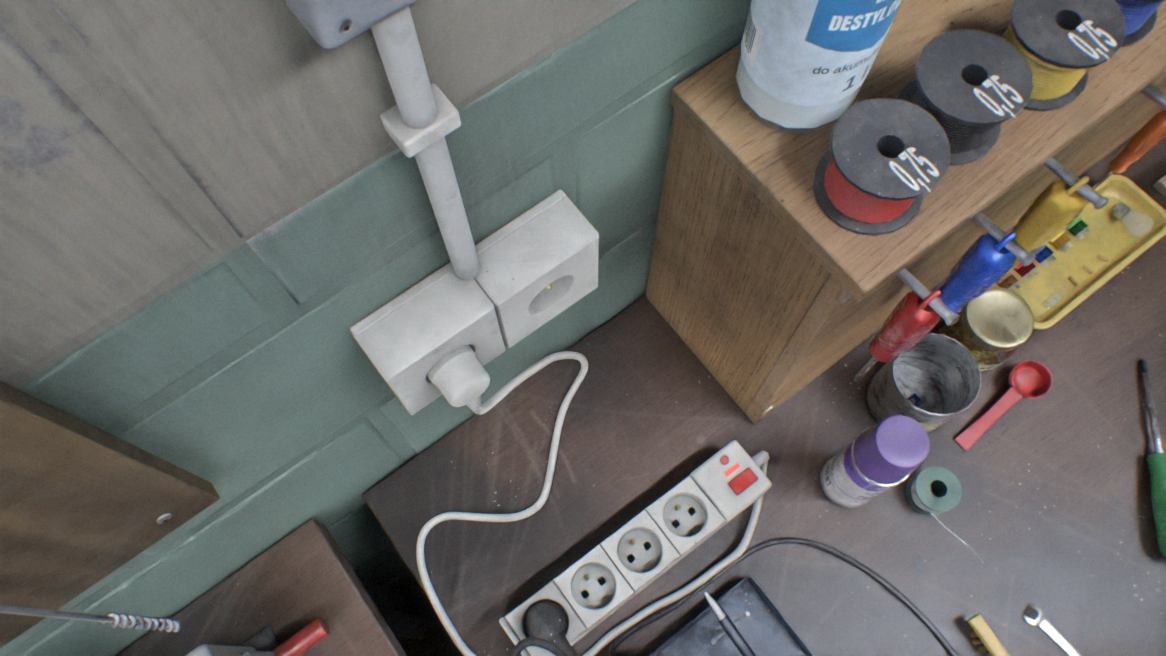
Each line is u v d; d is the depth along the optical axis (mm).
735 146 558
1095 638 780
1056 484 829
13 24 275
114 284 397
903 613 791
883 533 817
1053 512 820
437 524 830
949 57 523
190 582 750
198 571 741
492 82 459
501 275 577
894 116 509
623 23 489
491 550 820
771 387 757
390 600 1121
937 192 543
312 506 792
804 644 763
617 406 867
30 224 340
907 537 815
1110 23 529
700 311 794
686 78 593
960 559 807
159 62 318
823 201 539
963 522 819
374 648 763
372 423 730
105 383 452
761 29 498
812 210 541
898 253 529
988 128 527
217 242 421
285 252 458
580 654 785
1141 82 568
